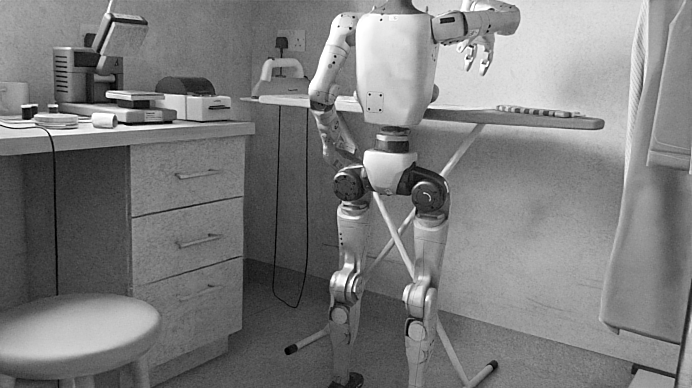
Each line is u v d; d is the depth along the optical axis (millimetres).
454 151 2309
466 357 2283
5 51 1922
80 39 2110
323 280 2721
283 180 2779
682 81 1308
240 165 2057
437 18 1639
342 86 2542
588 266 2096
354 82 2508
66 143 1509
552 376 2170
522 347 2259
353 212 1855
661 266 1451
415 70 1649
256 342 2324
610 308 1524
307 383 2042
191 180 1895
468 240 2325
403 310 2518
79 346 1199
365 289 2612
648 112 1427
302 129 2683
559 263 2149
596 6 1977
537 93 2114
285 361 2186
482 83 2216
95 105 1857
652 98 1423
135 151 1717
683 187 1424
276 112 2750
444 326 2424
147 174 1760
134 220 1747
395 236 2097
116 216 1772
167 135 1752
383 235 2528
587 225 2080
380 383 2065
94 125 1652
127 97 1770
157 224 1815
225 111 2016
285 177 2771
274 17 2687
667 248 1443
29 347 1185
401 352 2298
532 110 1782
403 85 1667
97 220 1824
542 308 2203
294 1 2618
